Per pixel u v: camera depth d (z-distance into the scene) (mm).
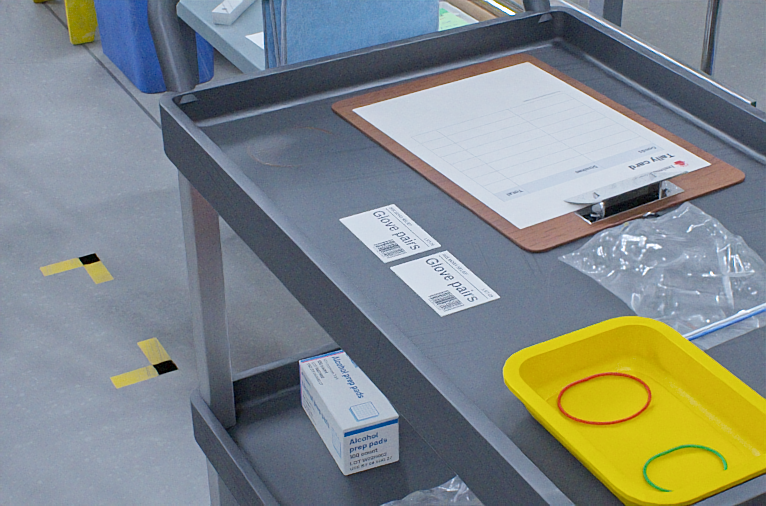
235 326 2464
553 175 1175
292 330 2452
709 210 1128
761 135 1199
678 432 878
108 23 3390
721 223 1110
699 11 3741
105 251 2689
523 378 899
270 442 1397
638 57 1325
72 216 2808
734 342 968
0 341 2430
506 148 1218
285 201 1147
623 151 1212
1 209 2836
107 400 2282
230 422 1415
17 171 2978
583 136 1237
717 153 1215
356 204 1141
